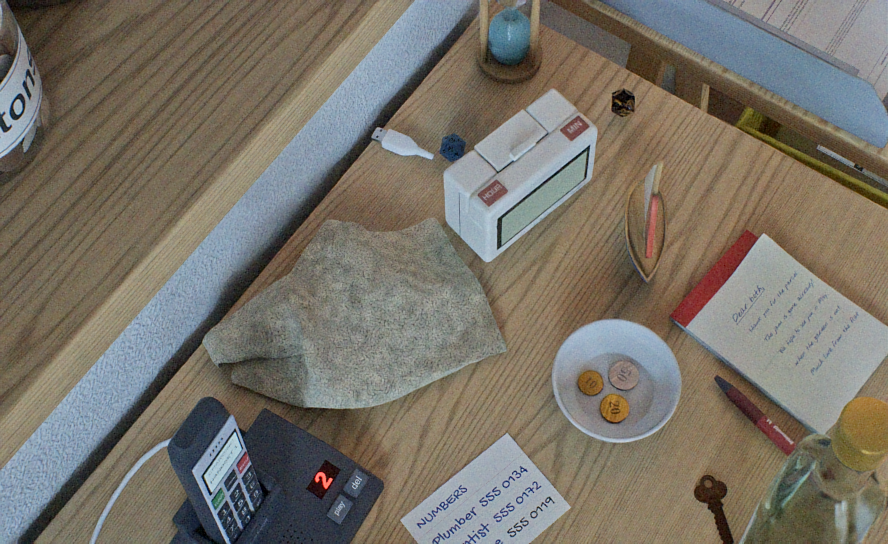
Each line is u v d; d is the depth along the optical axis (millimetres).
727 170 1089
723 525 931
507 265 1047
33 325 453
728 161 1094
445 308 1005
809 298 1019
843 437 656
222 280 1037
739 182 1083
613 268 1043
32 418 449
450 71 1148
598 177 1088
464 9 1195
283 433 957
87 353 460
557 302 1029
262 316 991
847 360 991
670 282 1036
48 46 516
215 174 484
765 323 1009
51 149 491
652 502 944
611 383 985
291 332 988
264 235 1063
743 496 945
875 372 993
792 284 1025
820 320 1009
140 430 979
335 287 1008
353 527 925
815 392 978
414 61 1154
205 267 1002
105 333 464
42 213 476
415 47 1142
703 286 1027
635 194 1053
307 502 929
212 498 822
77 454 969
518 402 985
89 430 968
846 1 1200
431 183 1088
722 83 1176
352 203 1079
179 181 482
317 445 950
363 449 968
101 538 937
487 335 1004
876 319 1009
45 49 515
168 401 991
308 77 506
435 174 1093
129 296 466
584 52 1156
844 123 1126
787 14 1194
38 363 445
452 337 1000
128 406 1002
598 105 1126
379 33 538
